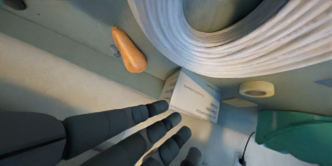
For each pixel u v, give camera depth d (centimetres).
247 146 41.8
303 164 50.8
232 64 7.9
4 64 24.6
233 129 39.6
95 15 14.9
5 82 23.7
